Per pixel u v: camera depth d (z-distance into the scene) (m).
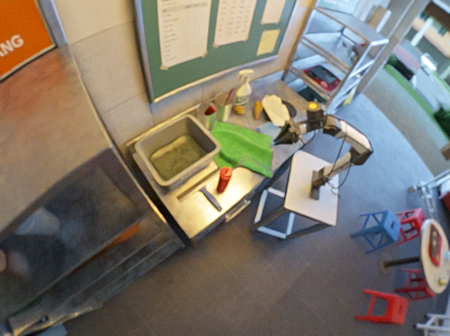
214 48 0.722
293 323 1.317
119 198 0.442
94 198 0.429
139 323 1.168
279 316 1.344
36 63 0.266
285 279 1.509
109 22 0.372
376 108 3.151
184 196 0.831
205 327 1.241
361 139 0.655
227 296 1.391
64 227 0.377
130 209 0.434
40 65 0.262
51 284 0.306
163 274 1.402
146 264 1.032
